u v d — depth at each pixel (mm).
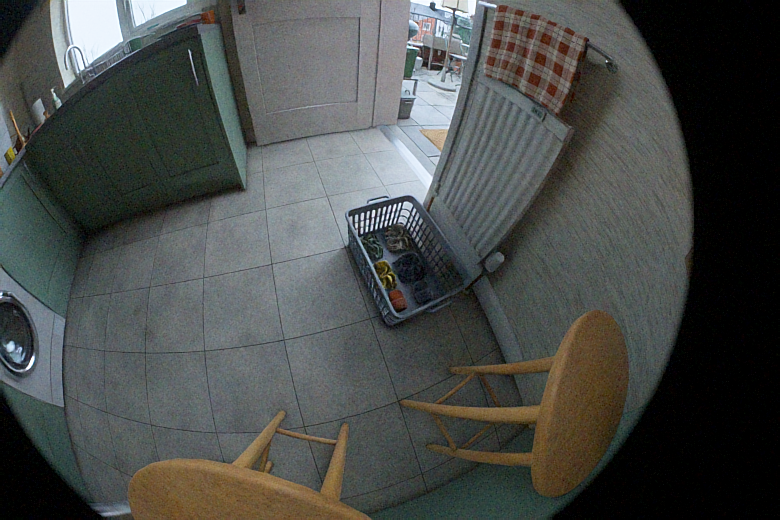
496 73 421
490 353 658
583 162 292
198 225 1099
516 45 306
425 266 920
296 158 1426
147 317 768
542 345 459
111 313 749
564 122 284
